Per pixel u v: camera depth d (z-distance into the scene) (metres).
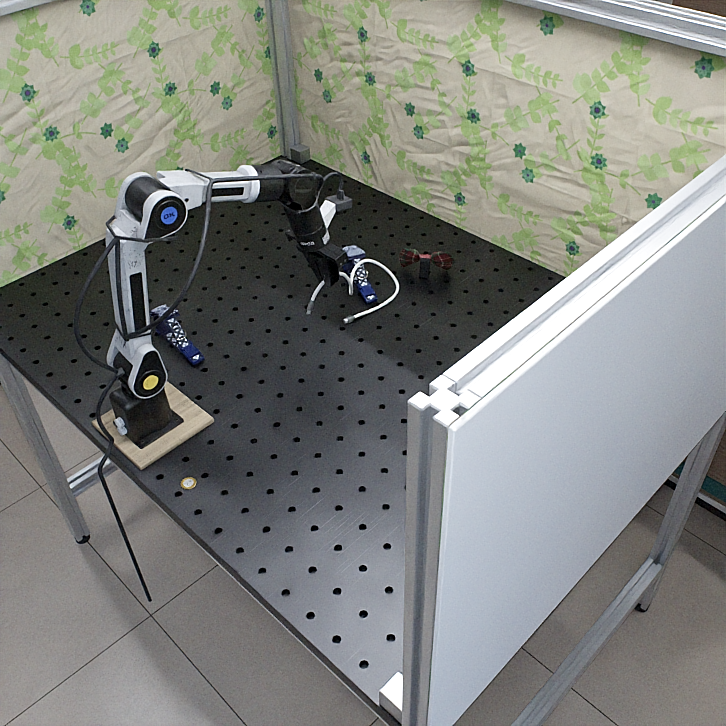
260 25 1.851
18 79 1.499
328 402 1.388
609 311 0.676
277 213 1.871
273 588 1.111
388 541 1.166
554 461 0.760
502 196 1.663
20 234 1.652
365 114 1.836
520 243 1.694
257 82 1.923
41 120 1.570
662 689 1.819
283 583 1.117
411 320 1.555
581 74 1.386
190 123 1.836
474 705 1.803
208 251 1.757
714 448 1.565
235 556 1.153
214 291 1.644
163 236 1.120
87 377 1.453
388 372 1.443
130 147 1.749
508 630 0.942
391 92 1.740
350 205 1.370
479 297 1.605
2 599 2.040
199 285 1.661
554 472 0.777
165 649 1.926
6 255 1.651
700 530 2.147
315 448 1.308
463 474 0.605
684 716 1.771
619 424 0.874
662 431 1.053
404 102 1.727
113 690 1.850
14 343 1.533
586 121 1.427
